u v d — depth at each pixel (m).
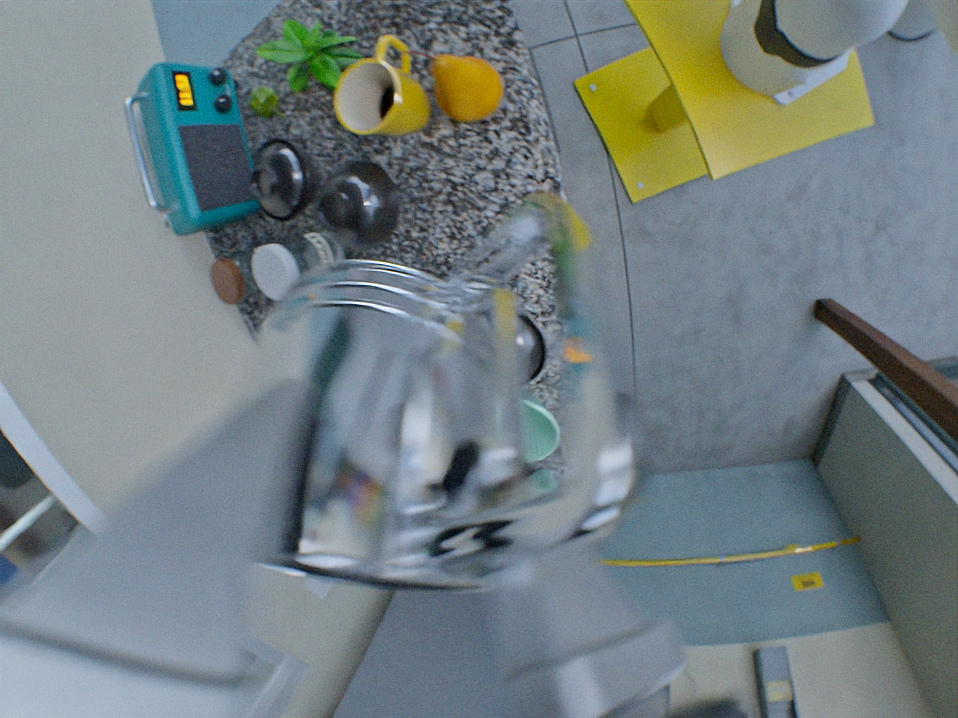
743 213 0.870
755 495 1.198
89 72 0.208
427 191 0.385
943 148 0.407
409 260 0.443
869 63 0.420
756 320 1.027
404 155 0.368
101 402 0.282
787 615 0.706
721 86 0.322
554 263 0.063
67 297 0.243
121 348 0.314
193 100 0.290
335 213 0.347
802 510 1.010
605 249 1.110
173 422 0.378
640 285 1.132
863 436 0.800
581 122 0.911
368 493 0.058
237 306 0.495
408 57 0.279
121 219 0.305
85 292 0.266
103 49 0.214
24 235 0.185
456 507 0.068
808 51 0.175
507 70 0.284
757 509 1.135
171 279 0.388
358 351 0.079
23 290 0.190
